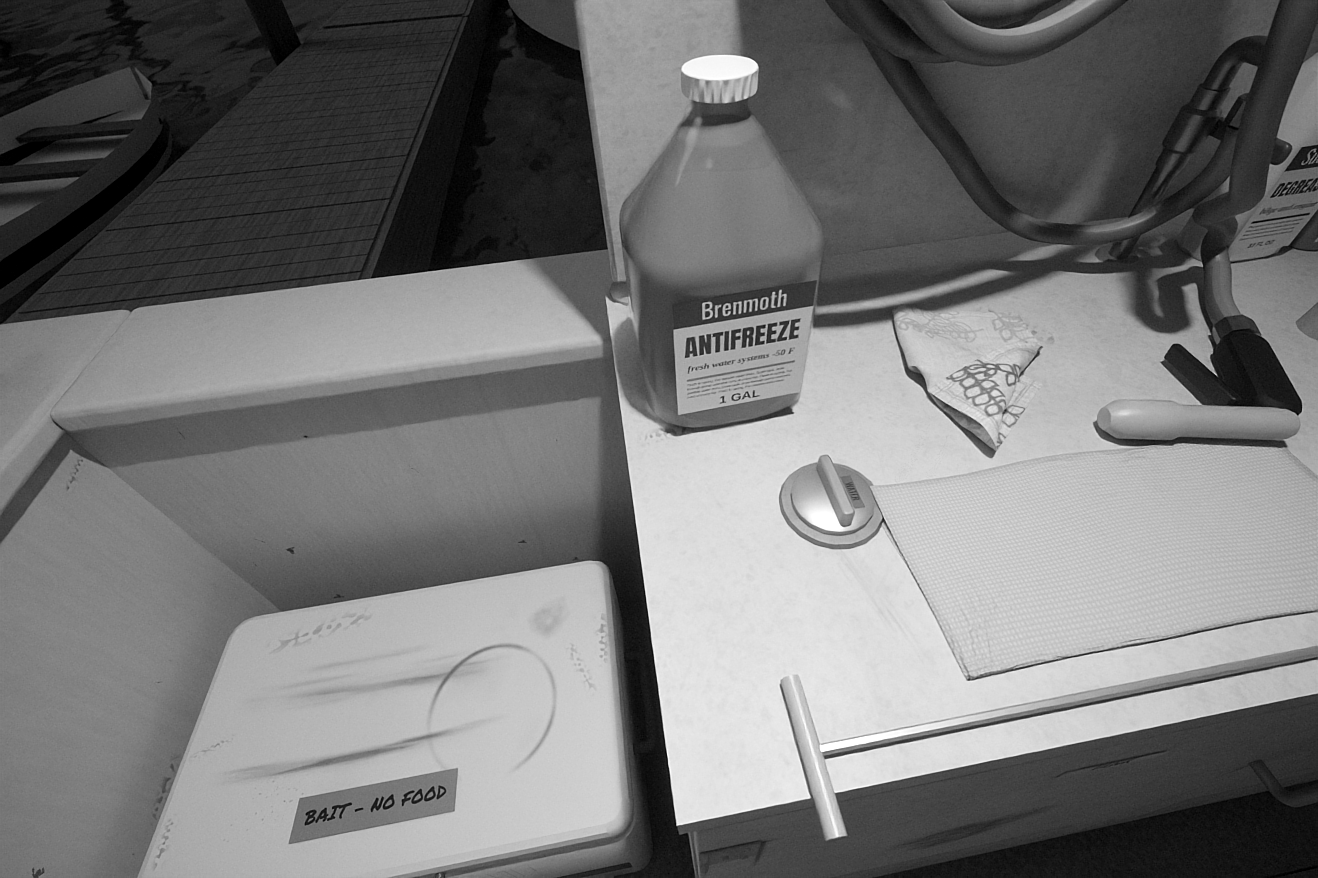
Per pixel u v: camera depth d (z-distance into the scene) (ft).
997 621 1.215
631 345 1.914
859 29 1.420
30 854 2.036
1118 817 2.734
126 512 2.613
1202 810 3.267
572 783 2.410
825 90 1.649
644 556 1.371
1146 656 1.165
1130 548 1.320
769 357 1.472
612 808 2.343
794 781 1.043
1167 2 1.629
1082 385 1.697
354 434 2.648
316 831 2.328
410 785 2.426
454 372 2.364
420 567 3.496
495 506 3.192
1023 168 1.929
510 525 3.340
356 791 2.419
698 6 1.455
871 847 1.838
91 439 2.430
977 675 1.149
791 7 1.489
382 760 2.500
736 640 1.223
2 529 2.099
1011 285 2.053
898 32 1.359
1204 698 1.107
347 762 2.501
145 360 2.395
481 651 2.806
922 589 1.272
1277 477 1.434
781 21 1.508
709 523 1.426
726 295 1.305
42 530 2.237
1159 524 1.360
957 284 2.071
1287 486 1.414
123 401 2.232
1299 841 3.154
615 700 2.631
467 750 2.513
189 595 2.898
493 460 2.924
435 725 2.588
